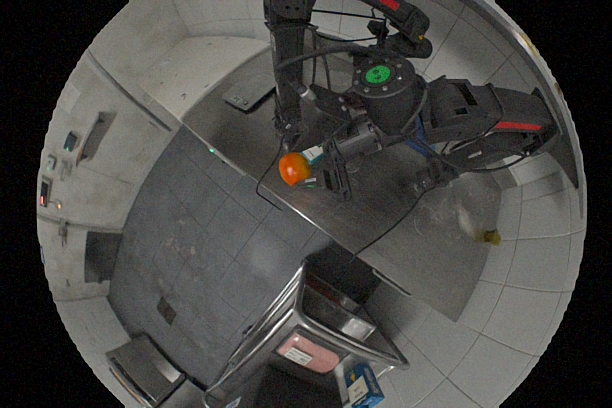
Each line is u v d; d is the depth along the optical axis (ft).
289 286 3.243
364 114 0.590
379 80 0.346
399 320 2.197
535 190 0.783
